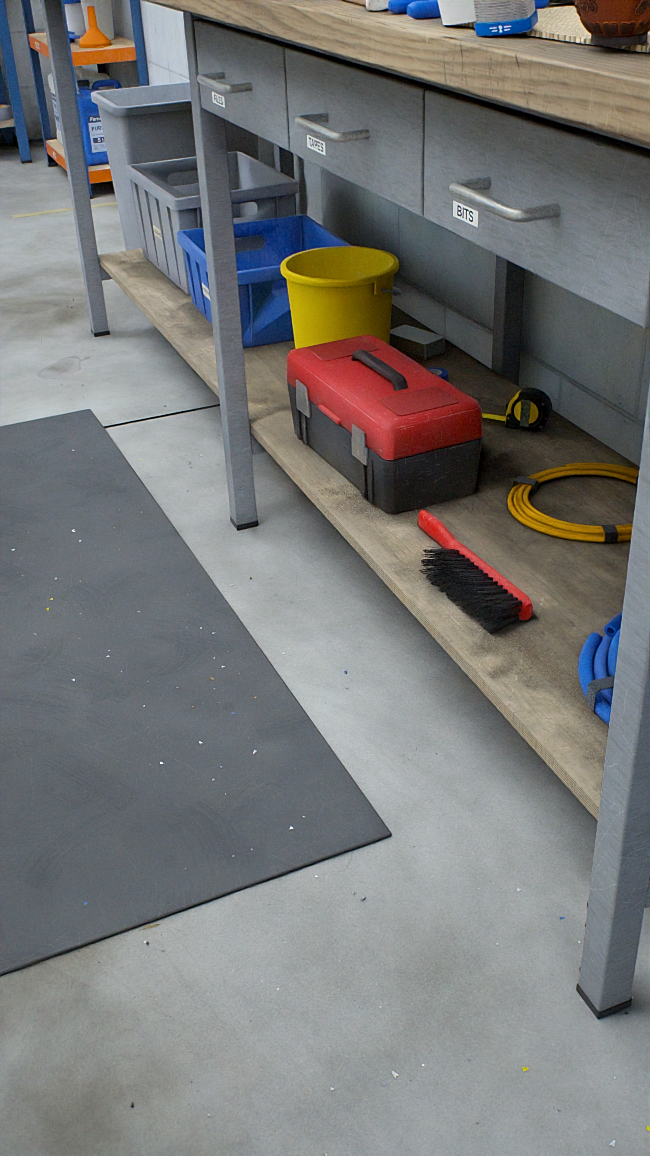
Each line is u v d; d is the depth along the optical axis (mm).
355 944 1279
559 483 1770
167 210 2553
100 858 1397
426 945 1275
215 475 2285
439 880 1355
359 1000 1216
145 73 4139
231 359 1922
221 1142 1085
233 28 1523
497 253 1009
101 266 2914
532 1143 1074
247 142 3024
